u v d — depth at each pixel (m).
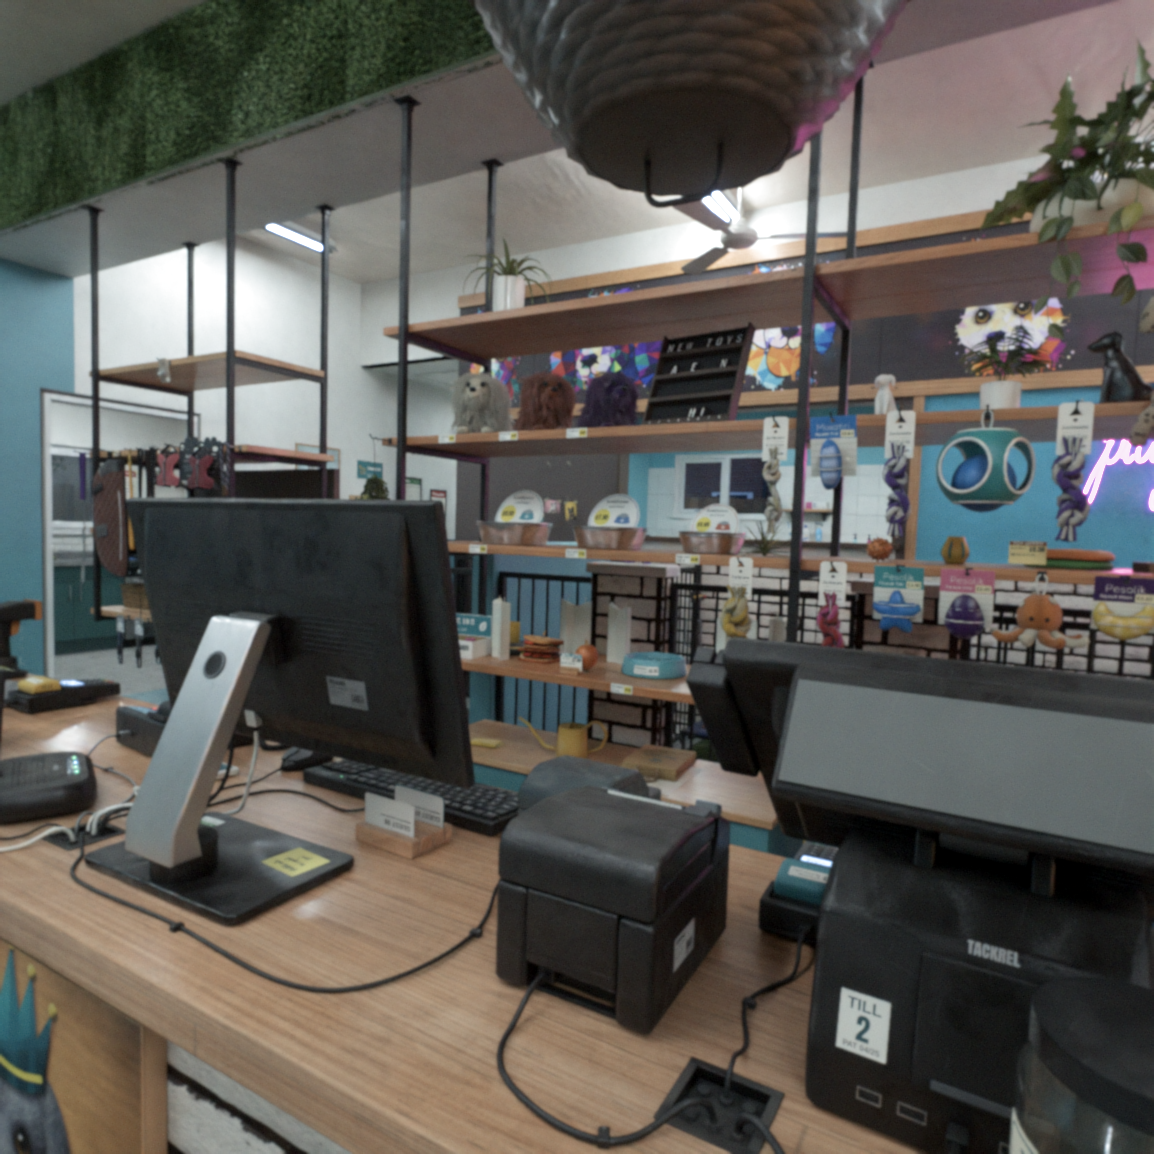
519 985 0.656
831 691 0.510
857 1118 0.517
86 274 4.425
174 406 5.081
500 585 3.110
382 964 0.693
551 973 0.646
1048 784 0.429
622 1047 0.591
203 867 0.822
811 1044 0.533
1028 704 0.456
